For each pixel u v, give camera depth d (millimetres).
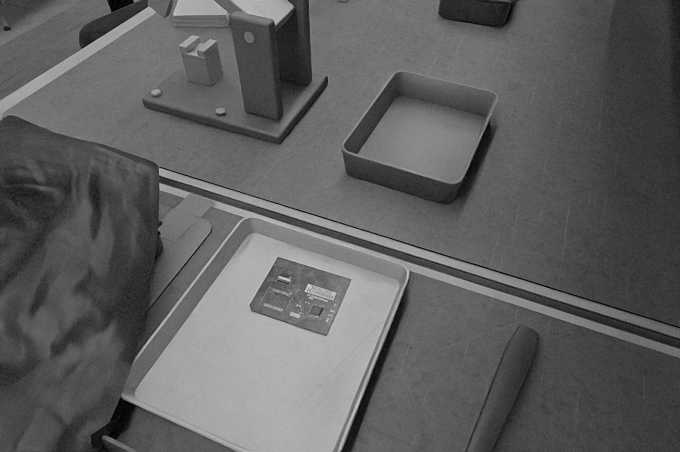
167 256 380
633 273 376
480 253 387
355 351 325
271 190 434
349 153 423
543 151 474
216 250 387
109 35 625
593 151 474
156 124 498
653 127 500
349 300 352
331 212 416
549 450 288
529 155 469
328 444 285
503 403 289
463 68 576
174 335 331
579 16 667
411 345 333
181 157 463
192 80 527
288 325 338
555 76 565
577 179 447
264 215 427
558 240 397
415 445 289
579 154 471
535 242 396
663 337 344
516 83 555
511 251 389
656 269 378
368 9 679
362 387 294
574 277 372
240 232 383
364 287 360
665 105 526
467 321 346
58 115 506
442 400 307
